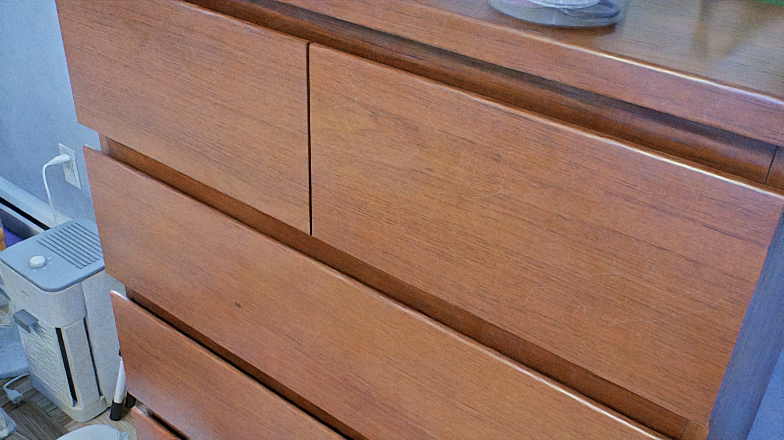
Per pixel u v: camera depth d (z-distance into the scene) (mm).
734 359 568
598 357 612
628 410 647
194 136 831
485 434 732
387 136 657
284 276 831
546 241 598
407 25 591
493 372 692
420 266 696
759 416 1118
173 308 1014
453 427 757
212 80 774
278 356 902
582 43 515
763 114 456
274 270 838
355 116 671
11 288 1742
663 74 484
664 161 513
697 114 481
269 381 987
